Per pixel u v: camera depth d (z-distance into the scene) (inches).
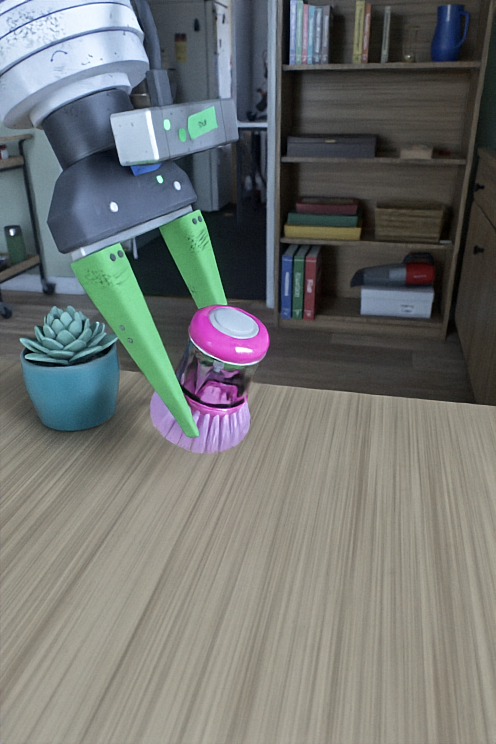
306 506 16.35
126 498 16.73
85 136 12.97
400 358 96.51
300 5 87.79
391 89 97.62
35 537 15.29
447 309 99.81
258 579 13.91
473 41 92.21
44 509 16.32
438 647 12.17
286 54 92.76
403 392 85.54
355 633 12.50
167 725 10.71
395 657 11.96
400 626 12.66
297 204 100.66
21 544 15.05
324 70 93.60
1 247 128.59
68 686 11.43
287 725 10.70
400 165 102.31
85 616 12.96
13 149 118.24
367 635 12.45
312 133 100.82
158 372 14.00
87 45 11.97
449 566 14.24
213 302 16.21
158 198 14.39
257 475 17.69
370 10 86.06
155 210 14.21
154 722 10.77
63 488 17.18
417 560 14.43
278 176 96.71
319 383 88.39
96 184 12.78
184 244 15.79
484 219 78.12
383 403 21.71
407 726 10.66
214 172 205.89
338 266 112.44
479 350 72.04
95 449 19.05
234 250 163.32
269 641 12.34
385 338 104.28
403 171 102.61
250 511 16.17
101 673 11.69
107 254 12.82
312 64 89.32
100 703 11.11
